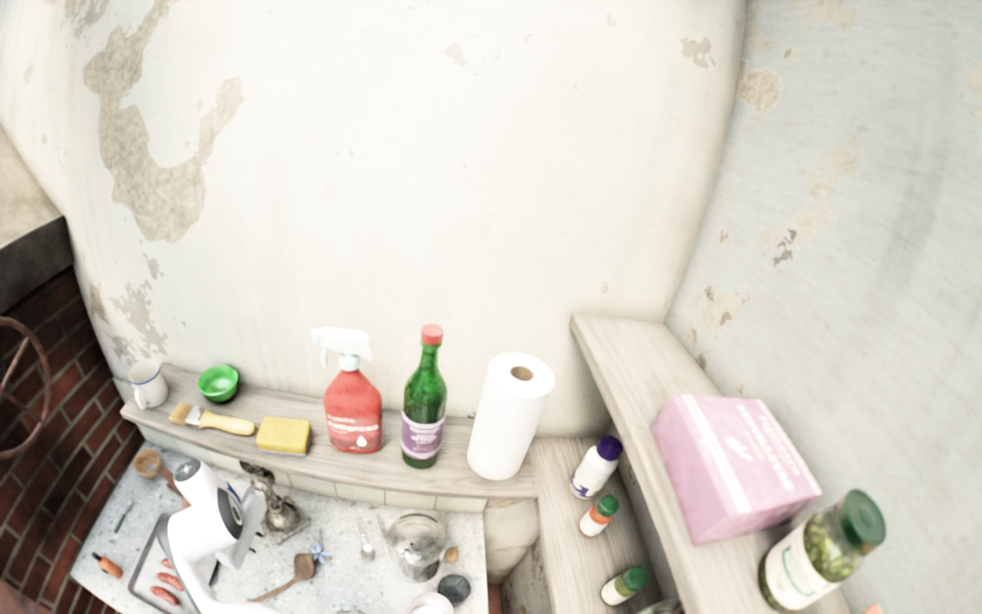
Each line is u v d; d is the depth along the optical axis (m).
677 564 0.229
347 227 0.546
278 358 0.672
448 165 0.506
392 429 0.689
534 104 0.463
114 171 0.440
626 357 0.515
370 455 0.620
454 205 0.537
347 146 0.482
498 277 0.599
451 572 0.776
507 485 0.610
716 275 0.507
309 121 0.458
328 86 0.434
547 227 0.558
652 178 0.517
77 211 0.462
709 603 0.180
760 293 0.403
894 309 0.183
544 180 0.520
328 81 0.430
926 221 0.137
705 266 0.538
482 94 0.454
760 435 0.294
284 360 0.674
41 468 0.350
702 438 0.289
